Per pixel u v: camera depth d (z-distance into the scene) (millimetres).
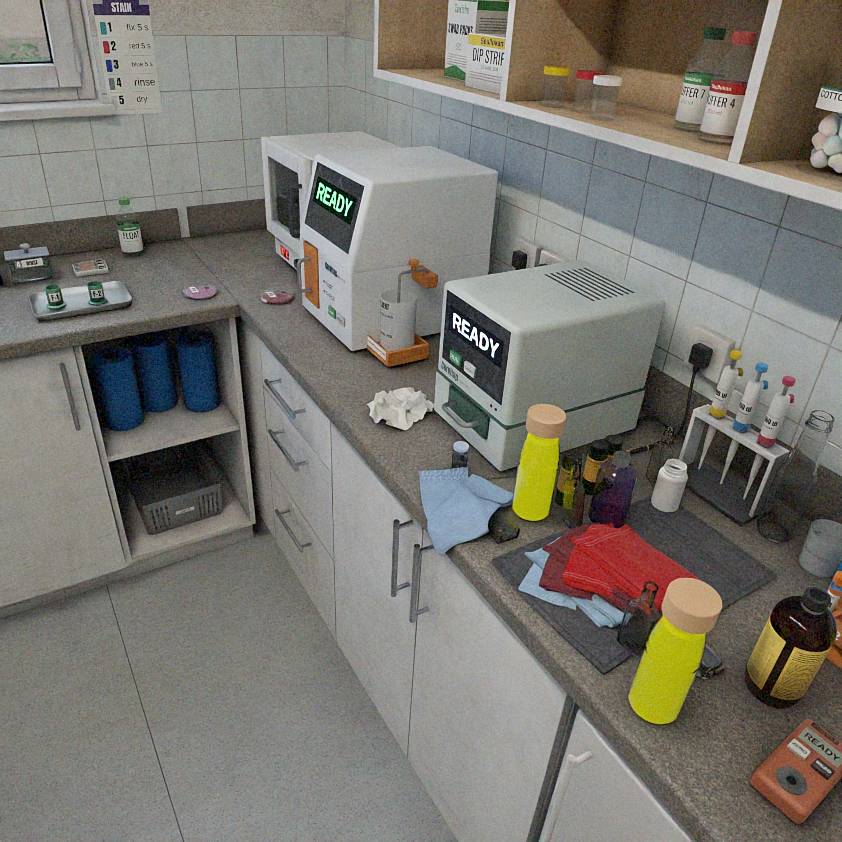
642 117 1208
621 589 1008
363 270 1547
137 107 2038
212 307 1839
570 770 917
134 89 2011
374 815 1634
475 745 1291
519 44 1236
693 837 772
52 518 1921
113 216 2140
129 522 2281
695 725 854
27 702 1833
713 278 1276
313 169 1670
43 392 1739
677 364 1399
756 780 777
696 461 1324
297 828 1599
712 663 920
